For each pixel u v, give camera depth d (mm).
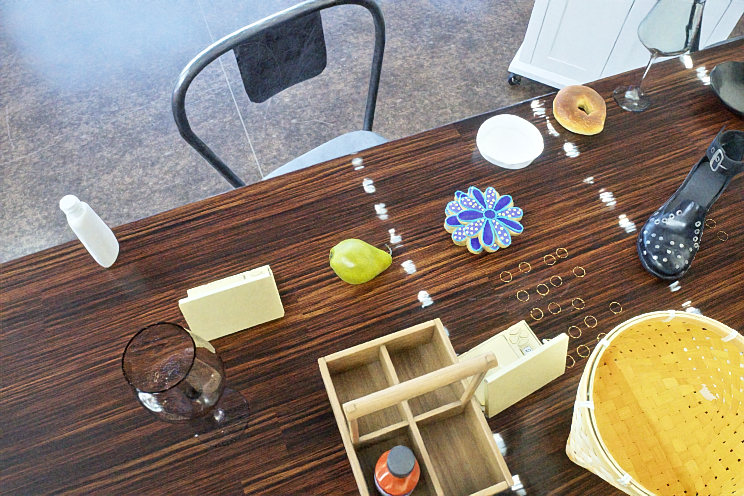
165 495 621
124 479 630
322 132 2136
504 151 895
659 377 665
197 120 2174
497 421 666
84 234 708
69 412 671
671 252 752
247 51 997
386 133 2133
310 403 679
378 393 474
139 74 2322
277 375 698
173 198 1970
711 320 545
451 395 676
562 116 912
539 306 748
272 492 624
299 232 813
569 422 665
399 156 890
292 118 2177
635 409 657
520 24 2495
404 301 753
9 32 2495
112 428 661
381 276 773
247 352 714
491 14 2534
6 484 624
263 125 2157
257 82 1057
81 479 629
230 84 2283
